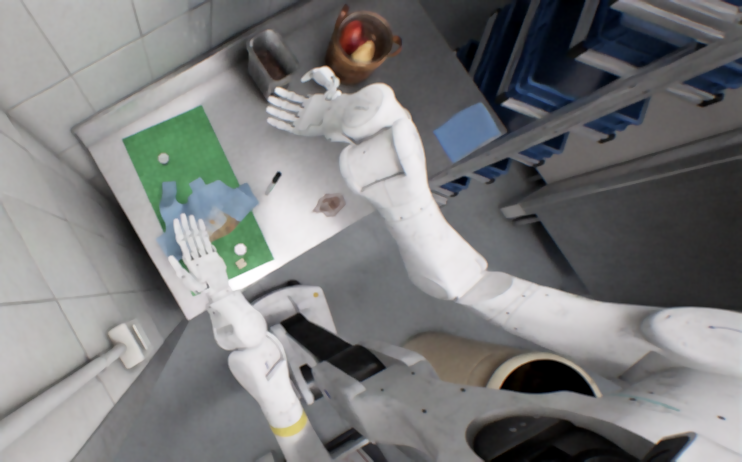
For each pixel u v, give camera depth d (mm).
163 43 660
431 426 370
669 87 675
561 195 1422
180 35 665
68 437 264
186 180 812
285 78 730
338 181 815
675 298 1263
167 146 819
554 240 1557
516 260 1703
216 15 668
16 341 270
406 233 448
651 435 244
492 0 1812
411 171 367
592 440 278
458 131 823
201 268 494
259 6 712
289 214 808
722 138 1043
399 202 414
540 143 1001
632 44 668
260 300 1368
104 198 1129
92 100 700
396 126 357
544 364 1224
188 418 1643
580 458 250
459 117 826
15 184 454
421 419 391
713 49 592
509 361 1122
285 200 811
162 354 680
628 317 327
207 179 812
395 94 832
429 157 819
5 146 501
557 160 1536
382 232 1715
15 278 321
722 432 231
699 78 678
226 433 1638
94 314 460
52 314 350
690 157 1037
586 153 1424
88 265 556
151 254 801
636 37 654
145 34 617
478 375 1182
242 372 481
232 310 472
